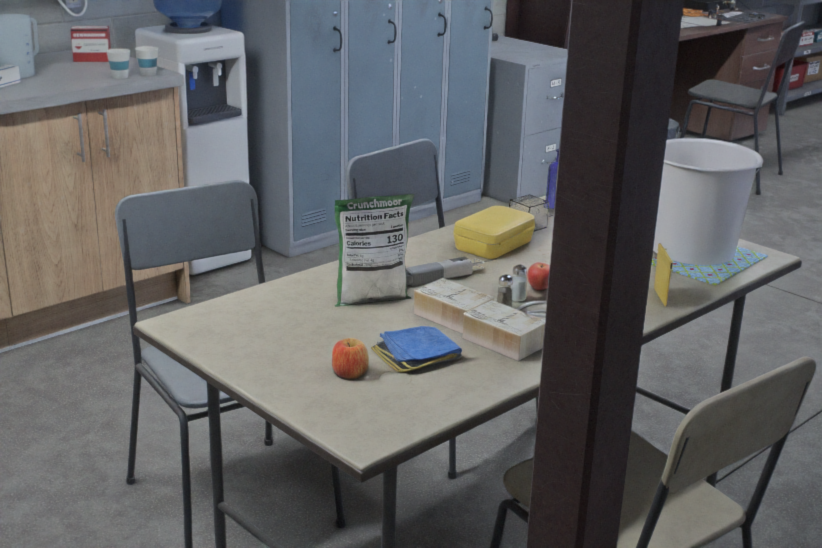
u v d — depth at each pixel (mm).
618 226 1313
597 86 1271
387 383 2131
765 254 2836
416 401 2068
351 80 4618
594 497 1476
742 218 2735
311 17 4369
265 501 3022
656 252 2807
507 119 5305
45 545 2814
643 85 1259
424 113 4986
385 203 2407
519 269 2477
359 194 3177
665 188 2710
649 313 2472
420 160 3352
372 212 2401
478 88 5189
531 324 2259
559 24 5719
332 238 4836
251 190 2950
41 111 3569
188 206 2865
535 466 1515
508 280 2419
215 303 2456
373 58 4667
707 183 2638
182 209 2858
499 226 2760
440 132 5098
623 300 1373
